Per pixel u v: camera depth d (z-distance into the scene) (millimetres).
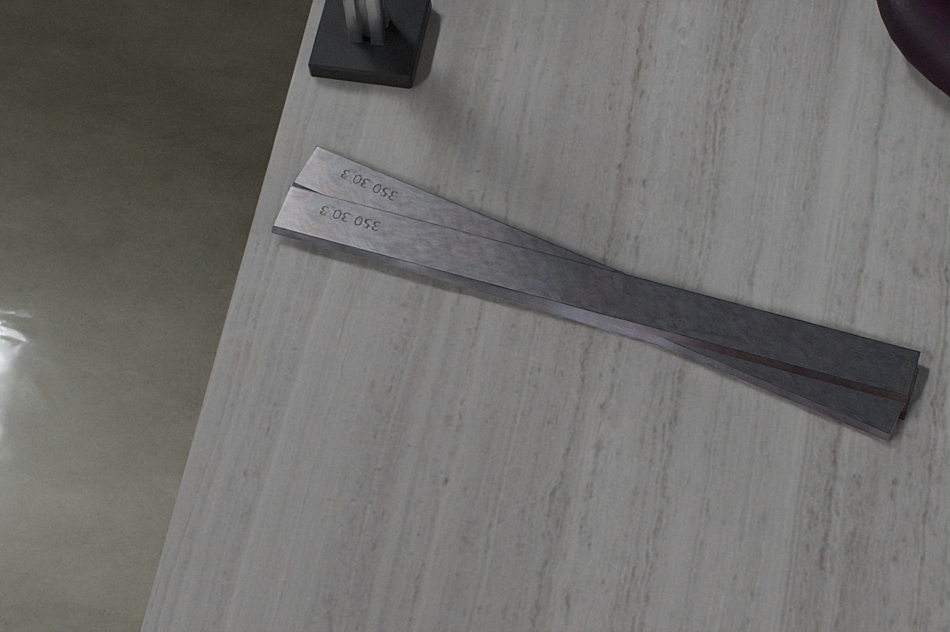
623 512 983
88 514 1783
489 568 972
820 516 977
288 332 1039
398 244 1051
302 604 968
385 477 998
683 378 1016
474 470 997
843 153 1075
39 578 1756
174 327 1868
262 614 967
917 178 1065
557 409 1011
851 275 1040
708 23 1120
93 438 1818
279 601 969
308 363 1030
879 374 1002
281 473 1002
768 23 1118
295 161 1089
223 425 1016
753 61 1106
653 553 972
